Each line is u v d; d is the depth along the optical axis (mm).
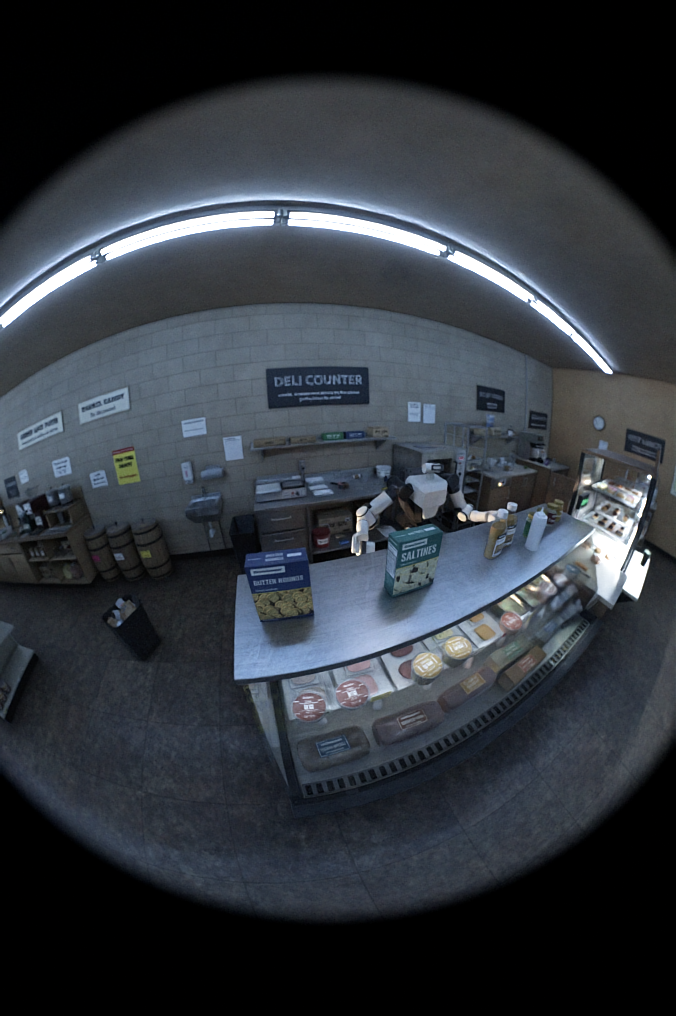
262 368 2535
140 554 2426
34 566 1827
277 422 2805
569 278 744
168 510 2783
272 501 2561
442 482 1486
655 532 1657
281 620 643
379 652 532
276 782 749
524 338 2563
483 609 617
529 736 705
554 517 946
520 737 734
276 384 2629
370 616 645
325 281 1828
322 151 291
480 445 3716
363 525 1384
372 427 2884
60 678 897
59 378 1673
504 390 3484
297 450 2985
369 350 2754
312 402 2810
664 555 1370
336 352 2673
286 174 444
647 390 1439
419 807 517
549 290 1074
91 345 1723
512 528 838
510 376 3421
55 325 917
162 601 2240
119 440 2302
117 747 636
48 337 998
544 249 603
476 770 646
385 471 3122
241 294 1903
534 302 1310
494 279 1212
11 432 1491
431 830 336
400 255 1287
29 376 1383
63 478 2134
